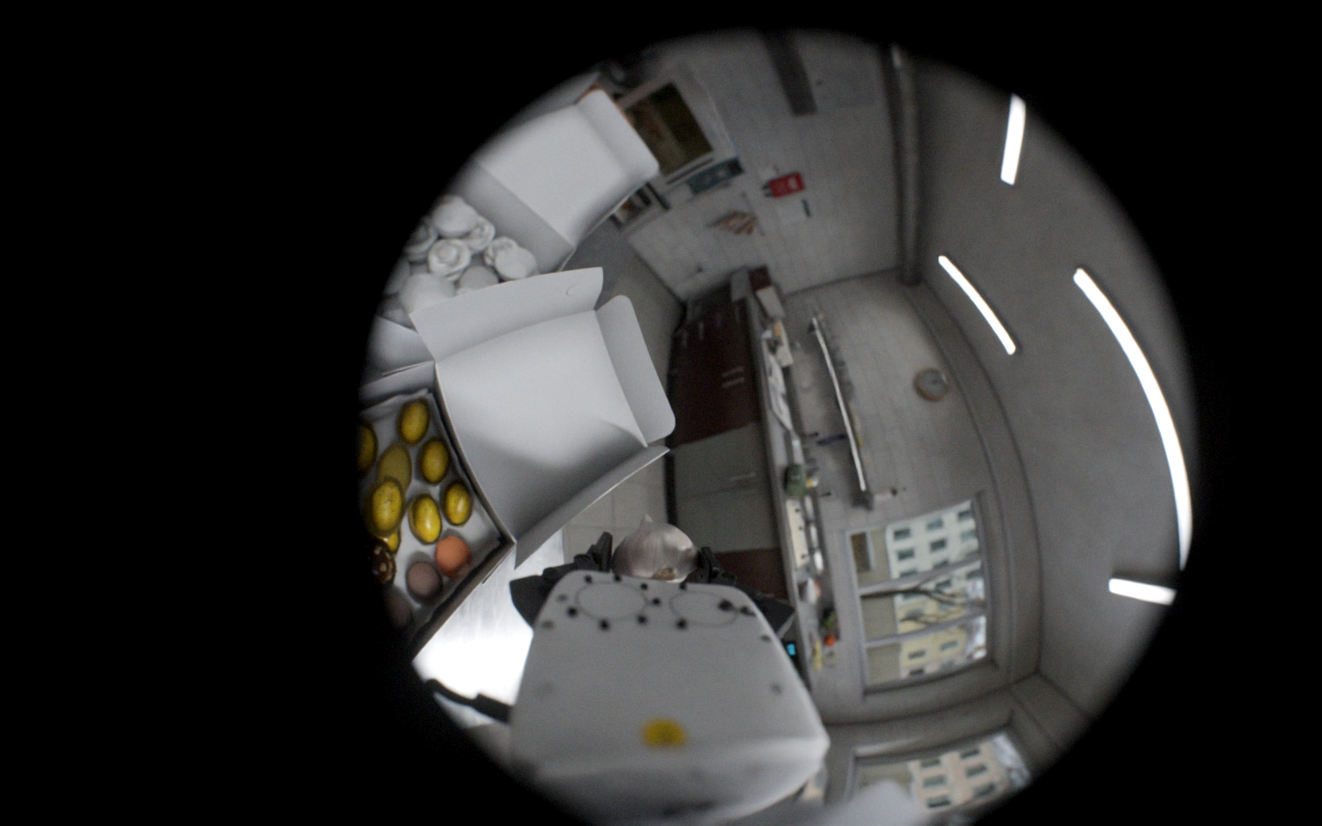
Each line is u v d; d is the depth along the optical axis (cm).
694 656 5.7
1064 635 62.5
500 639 10.1
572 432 19.5
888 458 182.4
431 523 6.1
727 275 222.7
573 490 19.0
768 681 5.4
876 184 128.5
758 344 168.5
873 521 173.9
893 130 73.0
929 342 193.7
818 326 203.9
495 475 12.2
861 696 130.4
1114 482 46.6
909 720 103.5
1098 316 38.6
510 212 9.7
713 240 178.6
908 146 73.9
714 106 56.7
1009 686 81.1
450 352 7.3
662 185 78.8
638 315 168.5
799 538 145.2
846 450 195.1
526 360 14.7
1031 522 125.2
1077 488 77.1
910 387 190.0
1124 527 36.5
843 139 89.2
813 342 232.5
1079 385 66.3
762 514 134.0
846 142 91.7
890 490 163.8
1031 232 53.7
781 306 221.1
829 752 91.6
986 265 107.8
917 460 174.1
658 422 25.8
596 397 21.8
